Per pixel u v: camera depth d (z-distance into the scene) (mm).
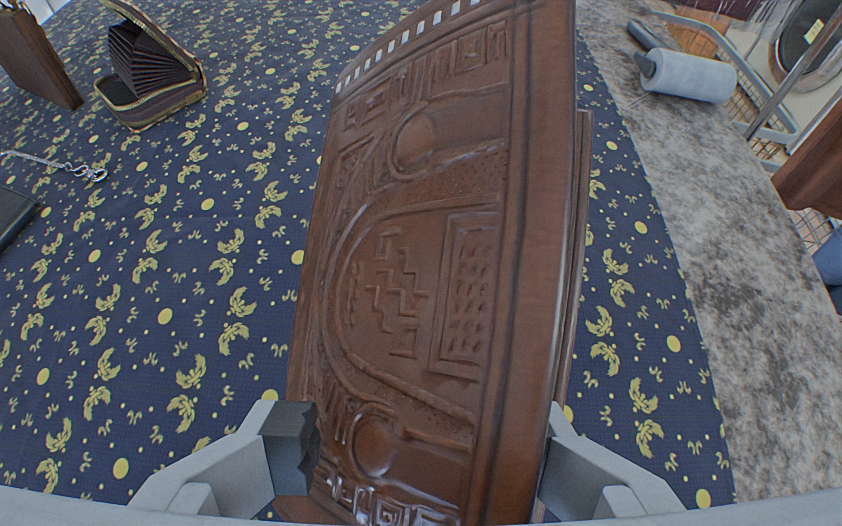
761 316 260
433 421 82
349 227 107
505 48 74
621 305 260
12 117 378
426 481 81
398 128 95
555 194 68
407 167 91
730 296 267
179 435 218
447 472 78
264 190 303
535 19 70
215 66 397
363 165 105
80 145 341
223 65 397
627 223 294
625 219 295
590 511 74
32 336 245
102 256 276
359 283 100
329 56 399
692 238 291
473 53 79
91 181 315
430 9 91
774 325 257
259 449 82
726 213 307
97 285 264
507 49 73
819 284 276
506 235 73
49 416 220
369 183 102
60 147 342
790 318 260
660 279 271
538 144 70
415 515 83
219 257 274
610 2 513
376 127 103
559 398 126
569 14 66
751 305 264
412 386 85
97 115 364
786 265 284
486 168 77
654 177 322
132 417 222
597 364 241
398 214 91
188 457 72
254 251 276
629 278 270
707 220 302
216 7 481
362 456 93
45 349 241
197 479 68
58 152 338
